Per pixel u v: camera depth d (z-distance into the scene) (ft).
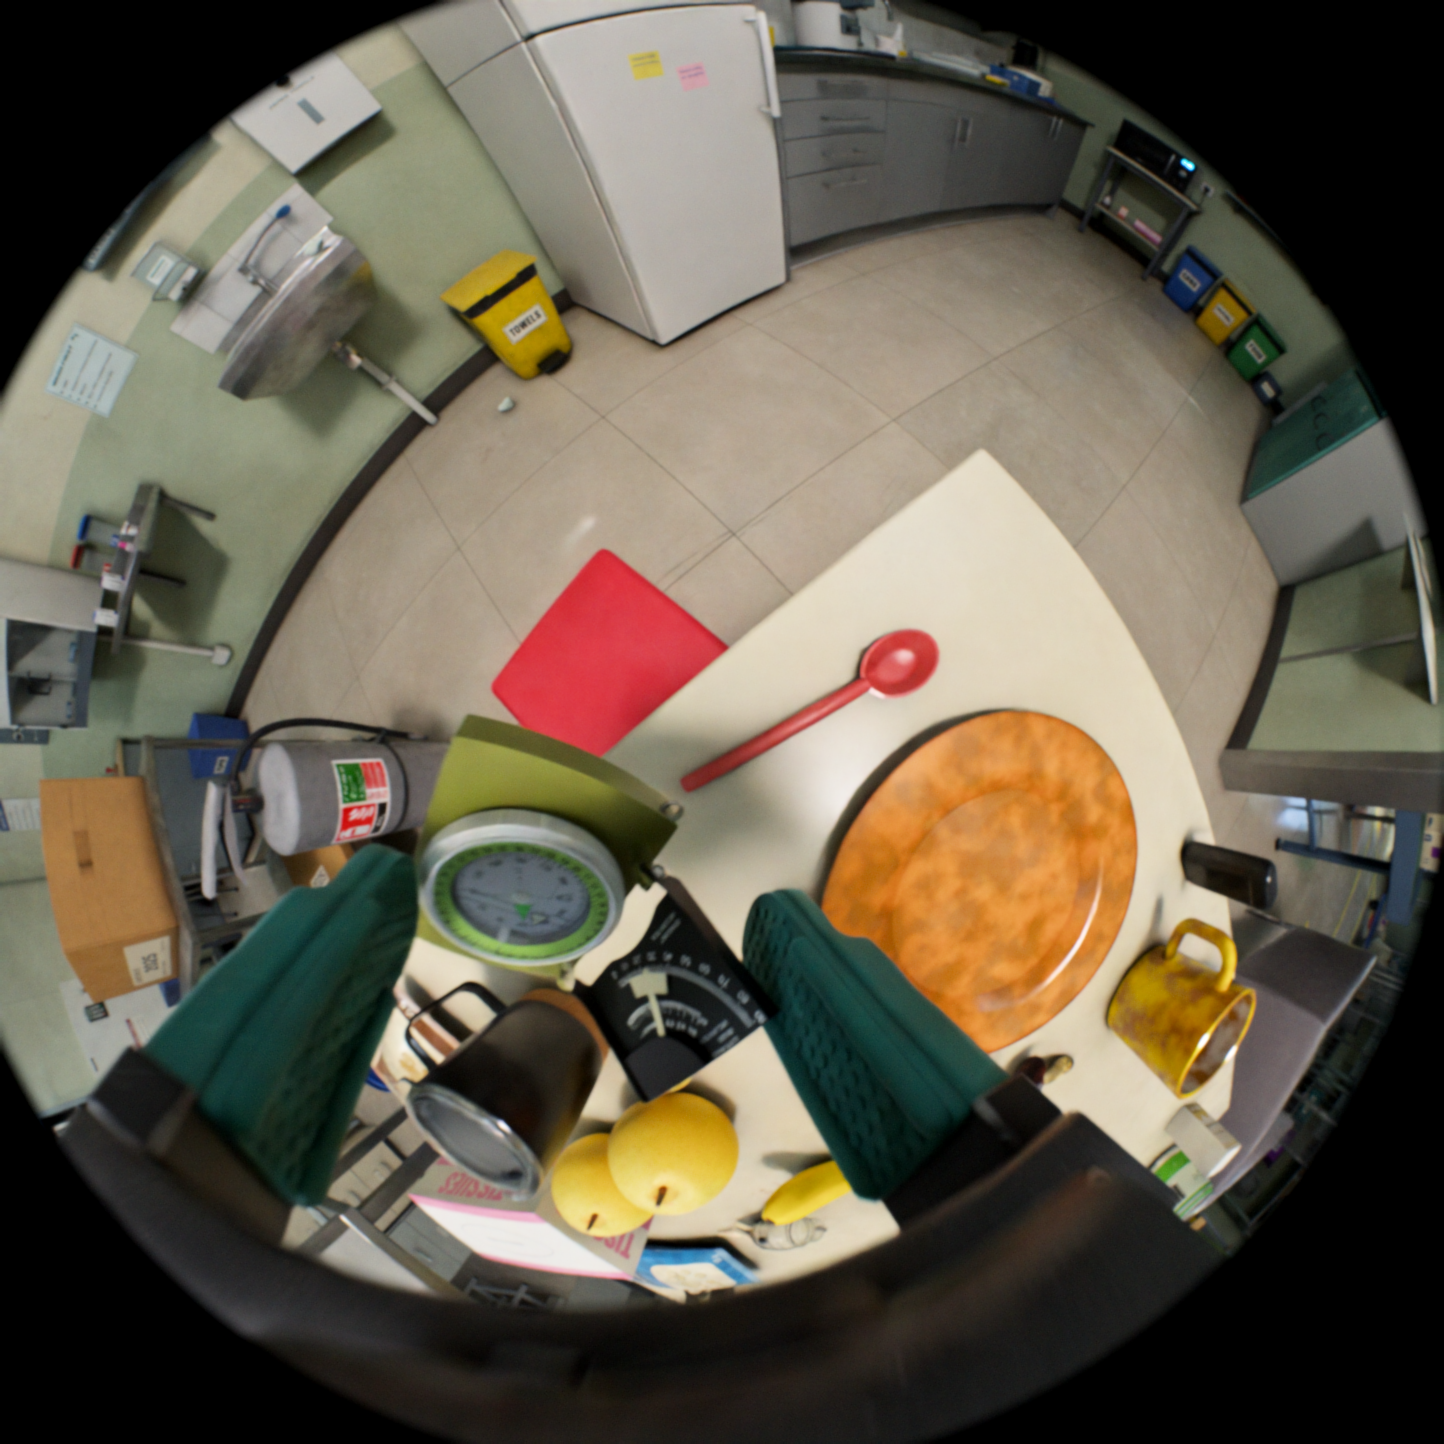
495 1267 3.698
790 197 1.963
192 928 1.068
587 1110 0.749
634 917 0.739
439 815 0.294
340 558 4.134
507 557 3.568
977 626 0.641
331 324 1.625
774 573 3.117
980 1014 0.565
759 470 3.159
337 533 4.194
